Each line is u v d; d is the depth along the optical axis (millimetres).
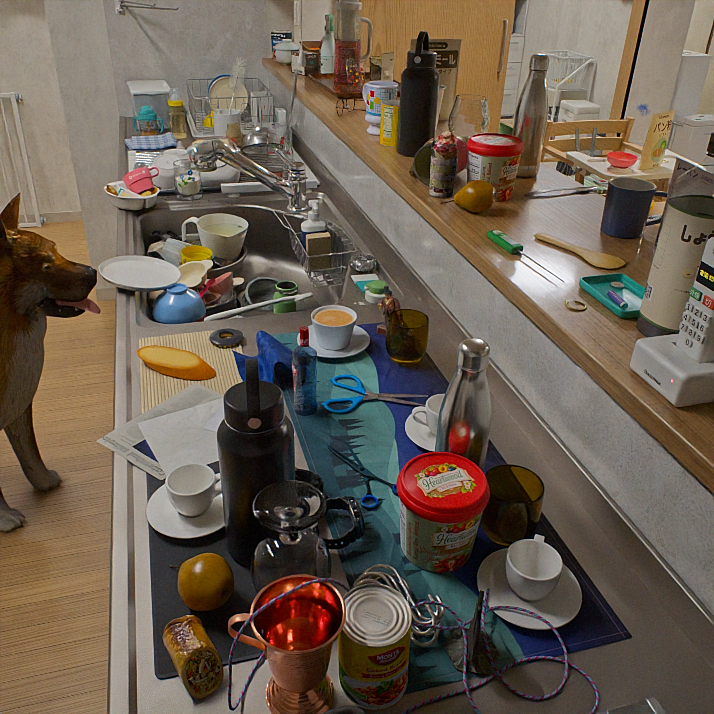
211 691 728
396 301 1367
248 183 2127
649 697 739
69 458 2358
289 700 707
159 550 895
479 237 1246
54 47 2801
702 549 778
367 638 677
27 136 3996
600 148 3454
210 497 925
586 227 1304
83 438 2453
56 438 2449
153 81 2902
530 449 1096
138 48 2881
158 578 856
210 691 727
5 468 2307
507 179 1398
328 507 956
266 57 3031
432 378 1266
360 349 1324
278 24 2982
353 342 1360
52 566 1956
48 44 3798
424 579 867
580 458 997
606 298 1011
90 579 1920
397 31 4214
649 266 1152
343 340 1322
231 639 785
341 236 1904
